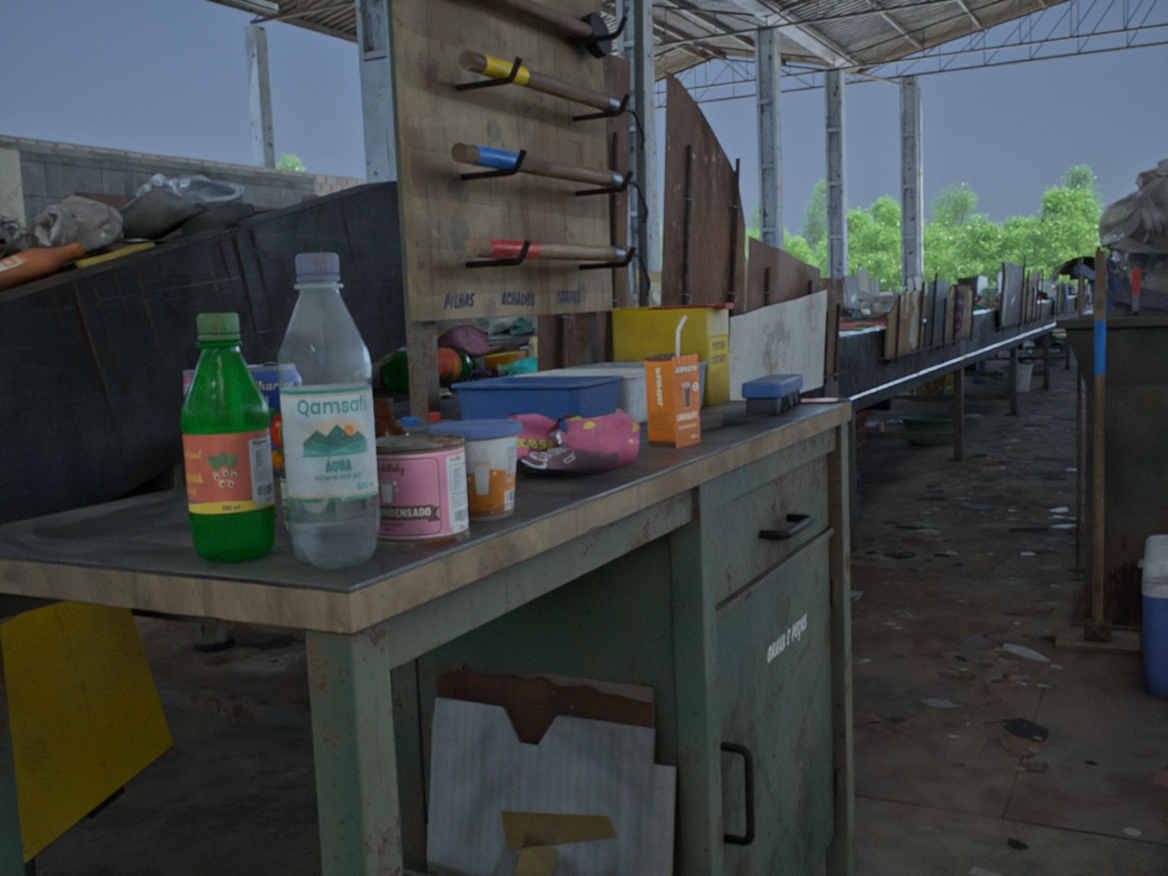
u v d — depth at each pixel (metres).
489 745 1.423
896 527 5.016
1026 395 10.823
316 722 0.763
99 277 1.606
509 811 1.402
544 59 1.773
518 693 1.416
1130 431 3.365
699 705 1.315
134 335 1.662
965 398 9.333
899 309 4.983
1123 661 3.123
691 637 1.309
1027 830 2.177
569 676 1.391
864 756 2.558
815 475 1.774
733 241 3.078
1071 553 4.401
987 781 2.401
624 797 1.334
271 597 0.761
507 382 1.622
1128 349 3.309
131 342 1.657
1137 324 3.253
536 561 0.975
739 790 1.480
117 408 1.637
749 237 3.218
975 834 2.170
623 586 1.348
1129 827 2.172
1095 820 2.206
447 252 1.544
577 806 1.362
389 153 12.704
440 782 1.452
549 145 1.791
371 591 0.751
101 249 1.952
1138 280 3.704
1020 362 15.019
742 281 3.191
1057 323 3.349
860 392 4.605
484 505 0.930
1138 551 3.393
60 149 6.811
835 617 1.866
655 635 1.336
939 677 3.057
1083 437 7.676
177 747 2.787
